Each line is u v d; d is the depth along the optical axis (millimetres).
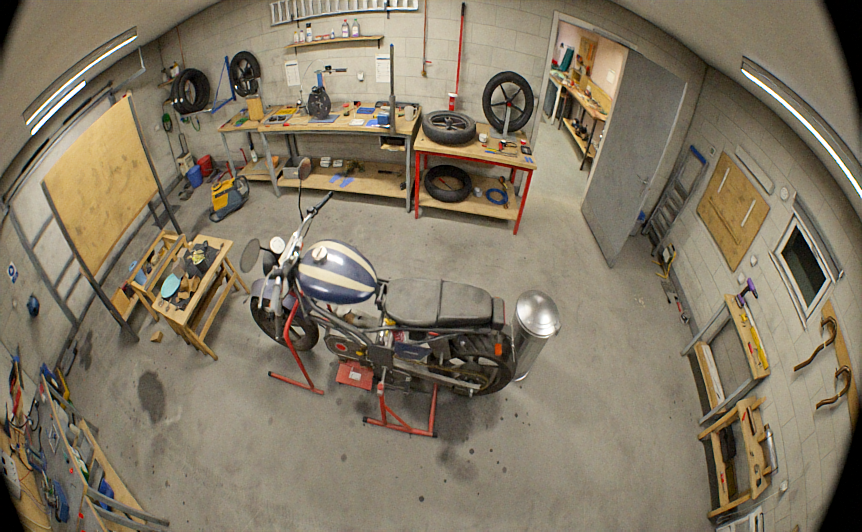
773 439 602
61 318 1340
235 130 2953
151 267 2178
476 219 3240
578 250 2990
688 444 1454
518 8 2212
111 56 1253
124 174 1574
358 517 1392
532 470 1590
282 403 1820
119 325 1924
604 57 3976
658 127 1866
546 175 4035
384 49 2723
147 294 1614
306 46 2750
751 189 1296
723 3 365
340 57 2822
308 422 1759
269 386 1889
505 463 1636
